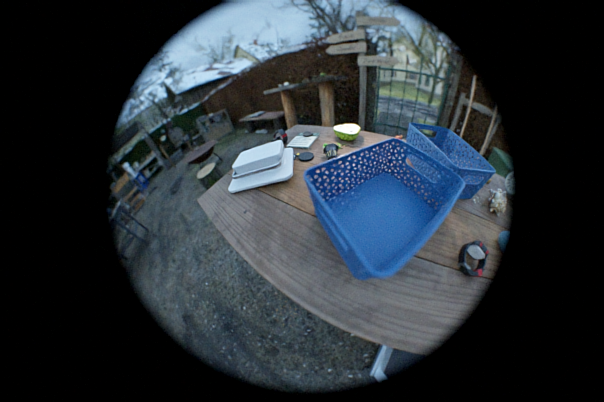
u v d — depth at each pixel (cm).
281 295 73.2
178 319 49.2
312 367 36.2
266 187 38.9
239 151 252.2
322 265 21.5
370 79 141.5
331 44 141.3
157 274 77.0
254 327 56.6
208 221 128.6
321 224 27.6
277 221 29.7
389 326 11.9
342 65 151.2
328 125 180.6
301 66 180.3
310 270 21.1
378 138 51.6
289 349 46.0
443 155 21.2
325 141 54.7
